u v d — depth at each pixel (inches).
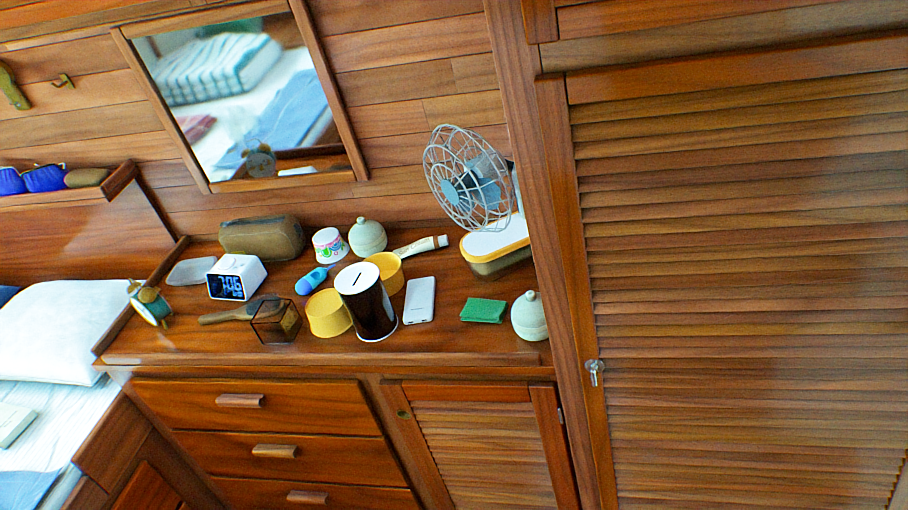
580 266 35.57
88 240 79.81
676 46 27.48
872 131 27.54
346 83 59.29
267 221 67.83
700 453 45.07
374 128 61.96
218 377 62.00
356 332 57.80
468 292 59.25
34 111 68.66
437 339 55.44
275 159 66.20
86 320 72.23
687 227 32.67
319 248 66.98
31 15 48.12
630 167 31.00
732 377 39.19
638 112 29.05
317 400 59.88
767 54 26.23
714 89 28.04
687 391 41.08
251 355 57.34
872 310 34.18
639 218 32.75
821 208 30.41
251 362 57.67
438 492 67.10
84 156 71.64
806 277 33.40
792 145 28.93
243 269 64.71
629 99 29.07
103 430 64.69
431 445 61.92
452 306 58.26
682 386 40.61
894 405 38.36
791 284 34.12
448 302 58.80
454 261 63.24
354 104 60.61
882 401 38.51
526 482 62.65
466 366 52.35
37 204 69.21
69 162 72.69
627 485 49.57
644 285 35.73
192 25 57.39
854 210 30.48
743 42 26.86
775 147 29.13
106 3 46.27
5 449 66.20
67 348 69.84
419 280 61.14
